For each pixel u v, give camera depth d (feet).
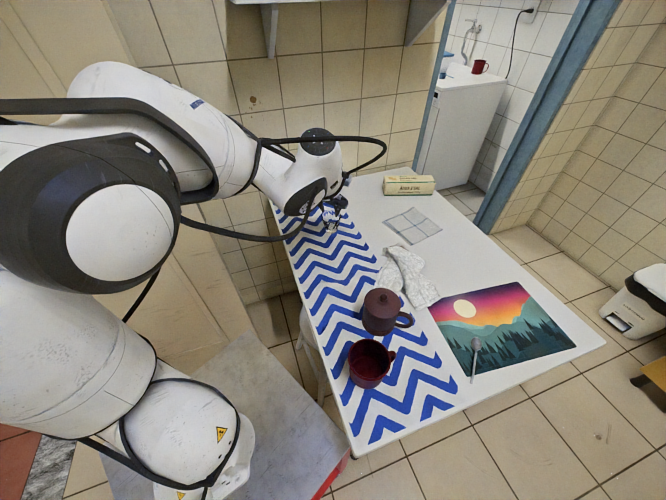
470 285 2.554
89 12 1.329
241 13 2.401
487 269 2.689
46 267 0.492
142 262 0.620
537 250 6.229
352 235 3.060
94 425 0.852
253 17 2.446
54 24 1.322
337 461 2.005
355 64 2.996
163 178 0.660
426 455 3.602
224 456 1.171
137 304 1.367
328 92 3.103
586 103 4.626
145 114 0.684
